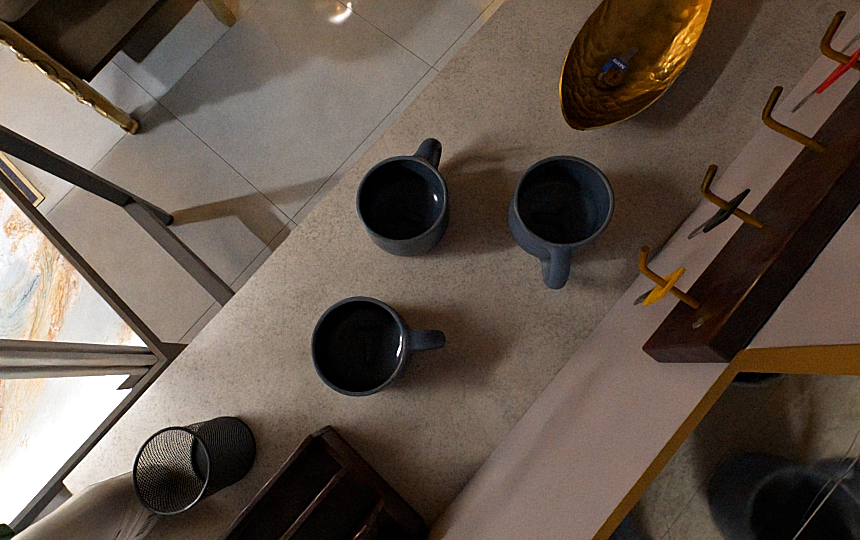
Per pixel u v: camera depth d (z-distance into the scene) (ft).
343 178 1.793
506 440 1.467
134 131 5.436
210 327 1.727
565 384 1.338
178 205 5.224
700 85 1.704
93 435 1.983
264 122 5.323
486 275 1.647
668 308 1.030
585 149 1.704
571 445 0.920
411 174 1.654
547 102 1.761
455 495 1.506
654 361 0.867
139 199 4.643
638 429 0.715
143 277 5.085
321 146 5.171
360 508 1.504
